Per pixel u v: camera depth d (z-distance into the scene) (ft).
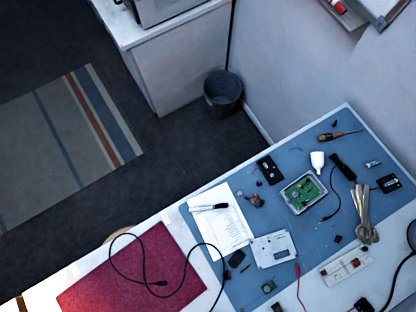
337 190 2.758
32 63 6.629
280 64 4.017
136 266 2.525
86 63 6.636
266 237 2.581
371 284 2.497
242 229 2.635
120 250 2.568
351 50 2.744
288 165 2.839
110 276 2.498
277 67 4.133
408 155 2.793
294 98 4.158
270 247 2.553
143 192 5.653
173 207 2.708
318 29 2.992
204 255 2.563
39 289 2.478
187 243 2.603
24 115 6.182
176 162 5.856
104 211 5.529
